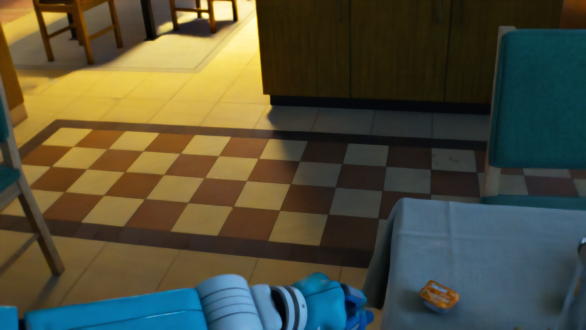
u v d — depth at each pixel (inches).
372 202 92.02
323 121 118.86
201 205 93.82
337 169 101.64
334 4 110.18
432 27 108.33
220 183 99.54
